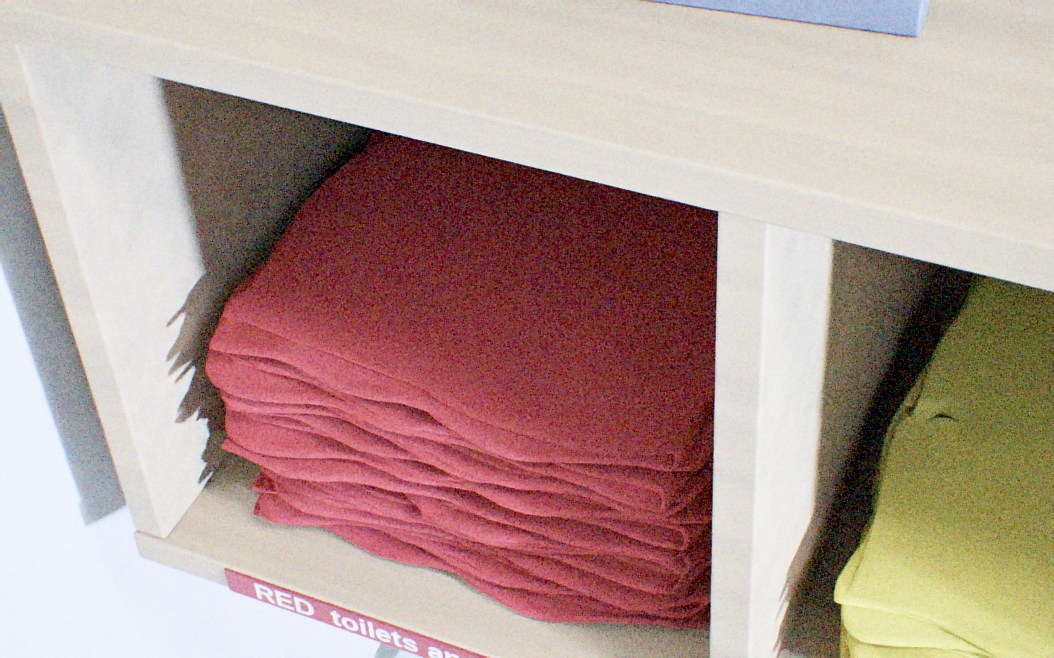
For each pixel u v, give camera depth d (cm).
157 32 53.9
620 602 67.0
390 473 67.6
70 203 61.5
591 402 64.2
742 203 48.2
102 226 63.5
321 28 53.6
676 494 62.5
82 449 74.7
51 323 70.5
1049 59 50.5
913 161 47.6
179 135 66.6
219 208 70.5
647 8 53.4
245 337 67.9
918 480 66.4
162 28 54.0
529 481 64.2
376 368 66.0
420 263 70.0
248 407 68.1
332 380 66.1
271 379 67.9
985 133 48.3
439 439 64.8
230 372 68.3
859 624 62.4
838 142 48.4
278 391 67.4
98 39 54.7
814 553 68.4
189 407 72.2
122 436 69.3
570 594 69.1
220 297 72.3
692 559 65.7
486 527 67.3
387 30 53.3
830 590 69.5
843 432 67.7
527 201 72.4
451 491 67.7
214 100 68.2
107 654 80.6
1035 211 45.9
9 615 72.8
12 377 69.0
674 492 62.5
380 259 70.3
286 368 67.5
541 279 69.0
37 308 69.4
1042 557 63.6
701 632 68.4
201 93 67.3
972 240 45.8
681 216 71.2
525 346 66.4
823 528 68.9
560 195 72.5
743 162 48.0
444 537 70.3
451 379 65.4
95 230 63.2
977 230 45.6
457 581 70.8
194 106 67.1
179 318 69.8
